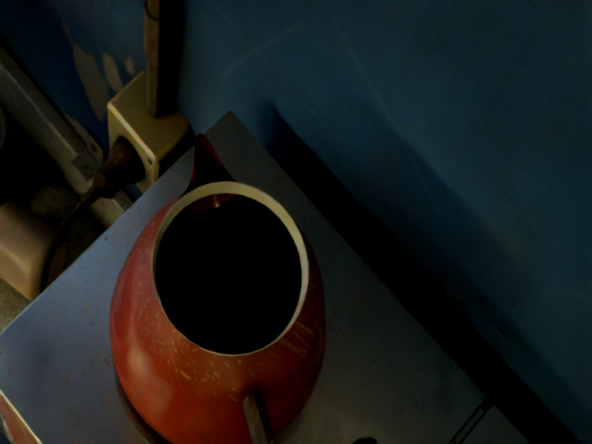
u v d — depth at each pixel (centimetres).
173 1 66.0
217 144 60.6
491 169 49.4
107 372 55.5
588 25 39.5
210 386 45.7
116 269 57.5
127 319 47.7
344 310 57.9
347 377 56.7
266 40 59.3
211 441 49.4
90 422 54.6
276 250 55.7
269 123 65.2
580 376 54.2
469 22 44.6
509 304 55.3
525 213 49.4
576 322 51.5
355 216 63.3
